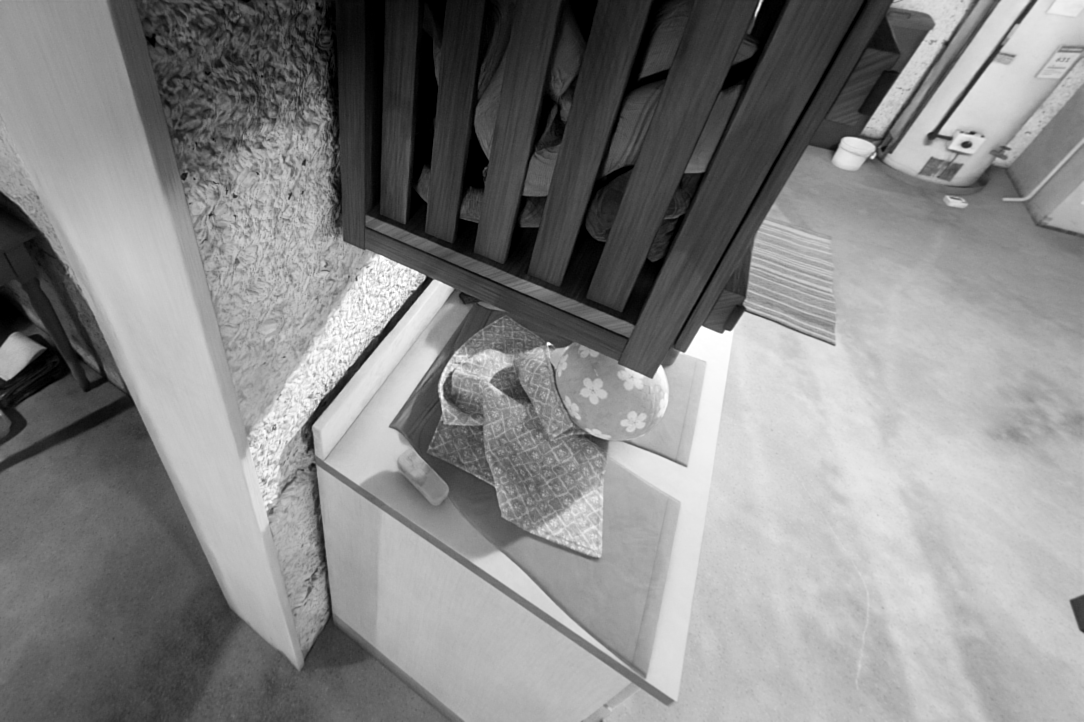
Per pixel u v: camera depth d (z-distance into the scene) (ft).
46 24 1.324
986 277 8.662
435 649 3.546
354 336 3.051
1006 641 4.784
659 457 2.985
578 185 1.619
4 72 1.608
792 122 1.201
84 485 5.739
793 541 5.419
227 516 3.013
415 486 2.767
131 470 5.879
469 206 1.959
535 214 1.957
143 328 2.124
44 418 6.360
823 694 4.470
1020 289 8.450
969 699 4.461
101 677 4.473
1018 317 7.964
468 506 2.747
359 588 3.791
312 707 4.347
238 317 1.980
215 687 4.435
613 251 1.669
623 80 1.392
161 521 5.463
